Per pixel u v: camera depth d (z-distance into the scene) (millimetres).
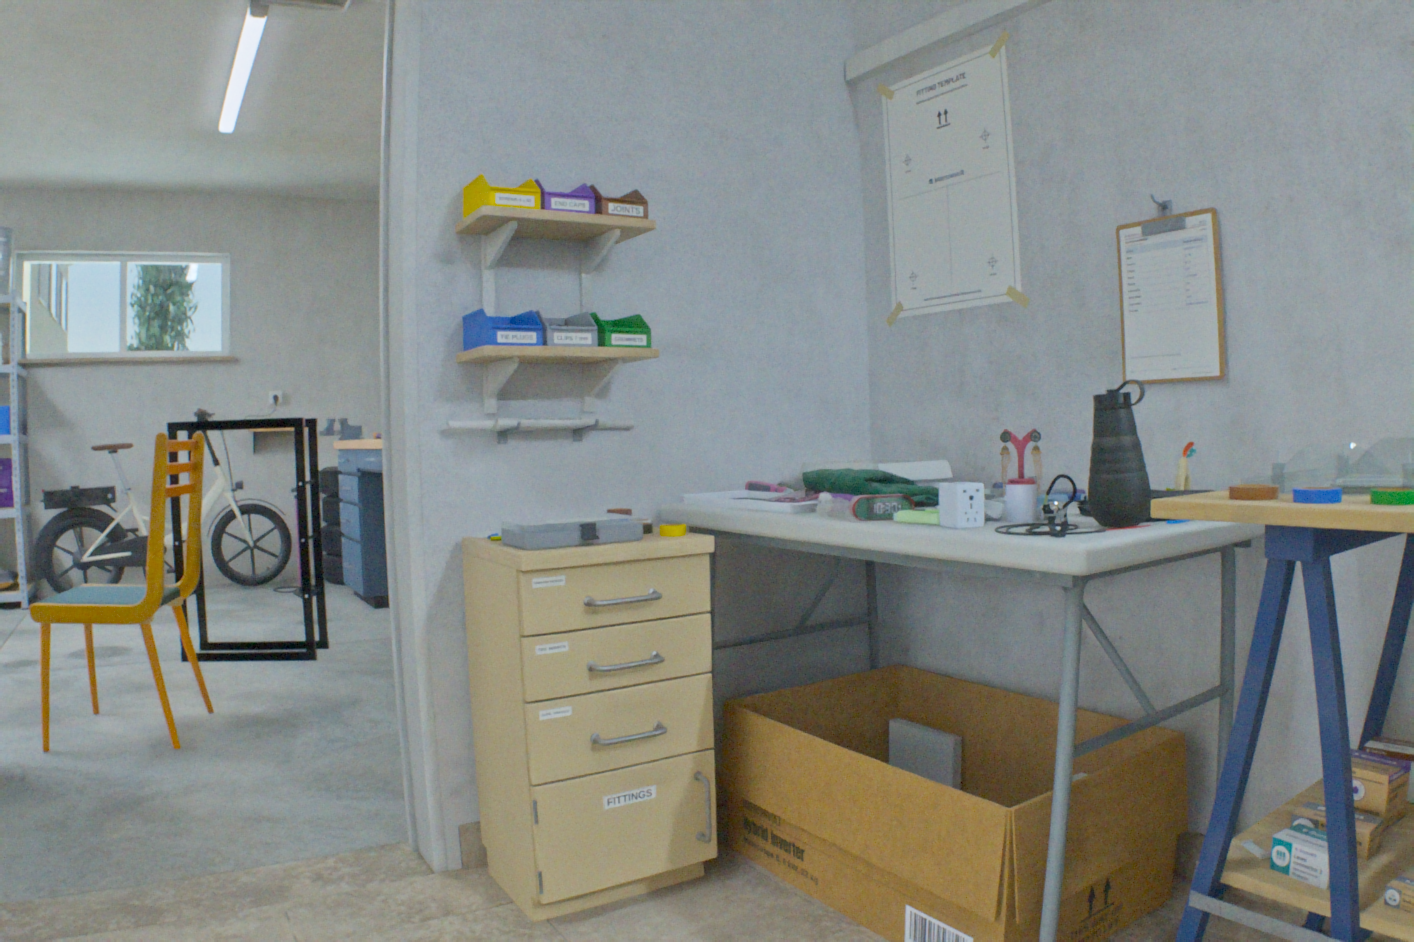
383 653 3932
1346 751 915
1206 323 1645
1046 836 1379
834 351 2422
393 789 2352
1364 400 1412
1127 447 1305
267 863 1870
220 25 3359
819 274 2395
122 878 1732
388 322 1942
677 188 2171
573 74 2025
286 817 2130
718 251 2233
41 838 1878
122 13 3116
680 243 2177
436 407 1878
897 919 1554
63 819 2000
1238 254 1598
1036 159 1981
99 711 2920
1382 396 1385
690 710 1788
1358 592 1428
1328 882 963
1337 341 1448
